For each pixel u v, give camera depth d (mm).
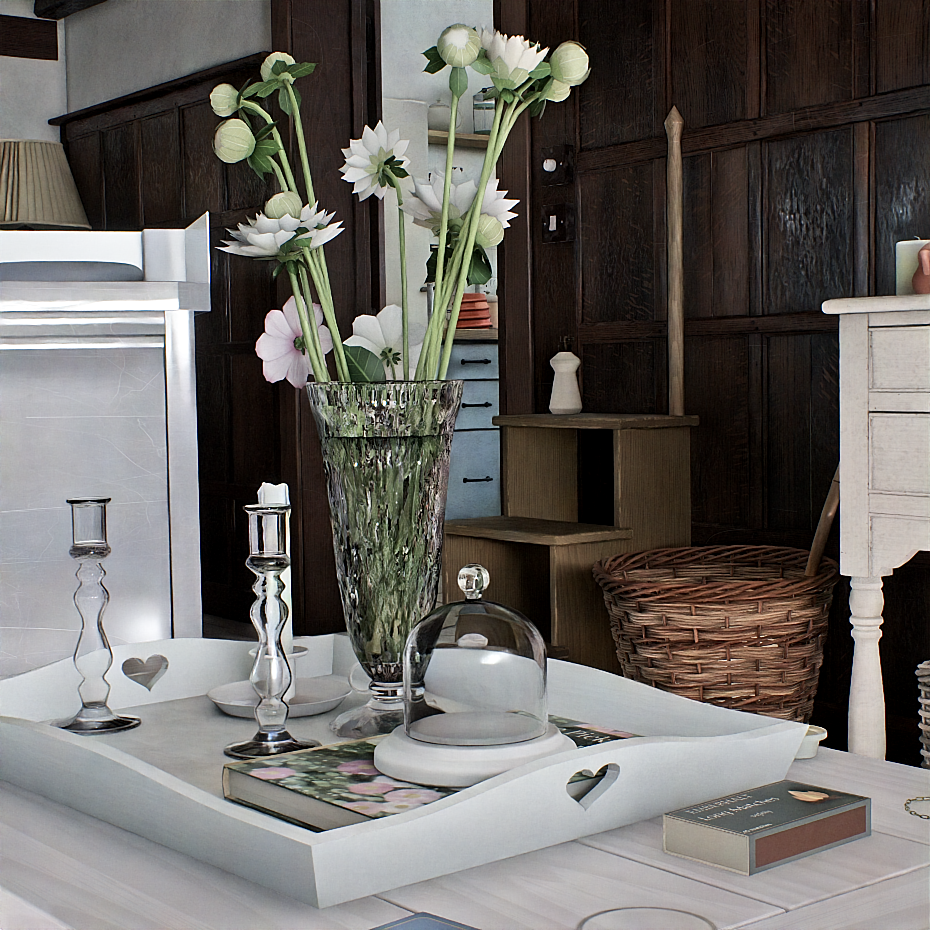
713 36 3454
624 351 3721
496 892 893
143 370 2312
